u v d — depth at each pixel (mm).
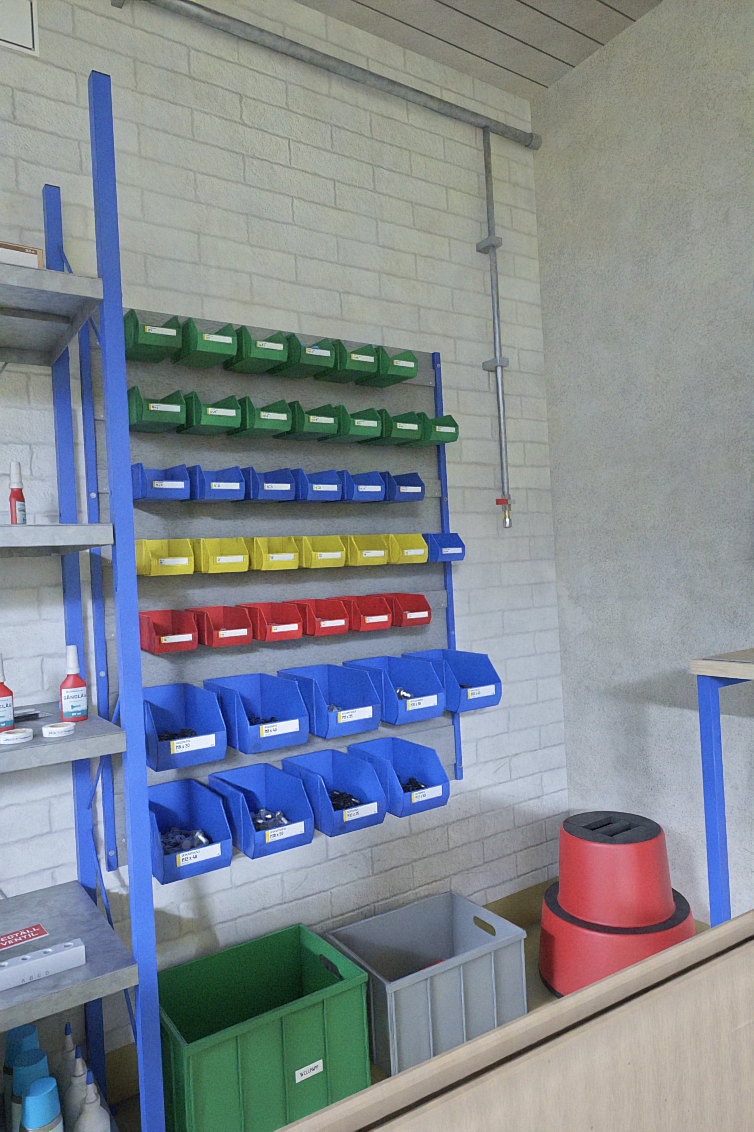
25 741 1173
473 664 2032
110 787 1620
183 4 1725
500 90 2374
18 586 1550
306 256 1959
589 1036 173
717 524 1965
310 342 1950
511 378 2358
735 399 1910
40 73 1608
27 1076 1246
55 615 1588
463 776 2195
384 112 2116
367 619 1818
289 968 1796
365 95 2082
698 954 200
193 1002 1663
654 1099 183
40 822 1558
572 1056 170
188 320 1629
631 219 2144
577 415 2337
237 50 1869
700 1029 192
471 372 2265
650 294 2103
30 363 1564
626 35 2133
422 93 2110
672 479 2070
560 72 2309
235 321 1841
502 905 2259
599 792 2326
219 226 1826
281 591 1879
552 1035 174
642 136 2103
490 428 2301
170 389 1738
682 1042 189
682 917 1894
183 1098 1398
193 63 1803
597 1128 173
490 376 2308
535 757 2360
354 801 1789
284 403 1742
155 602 1702
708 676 1536
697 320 1988
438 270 2207
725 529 1947
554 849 2393
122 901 1645
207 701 1597
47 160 1610
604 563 2274
